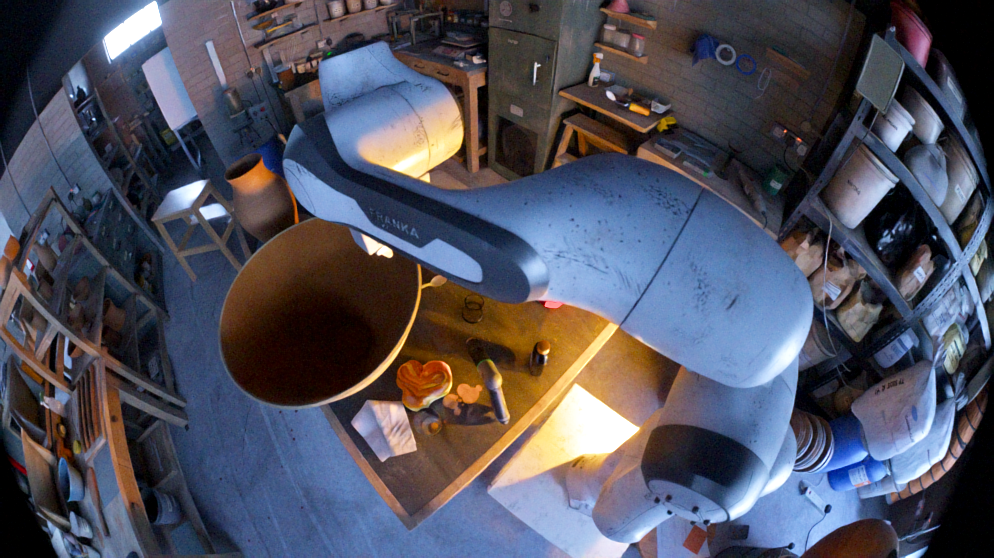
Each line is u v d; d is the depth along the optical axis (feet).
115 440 2.209
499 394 2.414
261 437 4.510
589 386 5.224
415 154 0.855
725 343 0.464
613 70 5.739
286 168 0.722
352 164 0.673
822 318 3.642
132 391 3.209
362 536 3.761
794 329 0.406
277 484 4.077
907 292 2.065
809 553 1.566
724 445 0.511
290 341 2.608
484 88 8.864
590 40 5.153
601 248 0.529
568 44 4.856
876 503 2.648
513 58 5.559
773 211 3.902
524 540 3.819
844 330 3.370
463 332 3.055
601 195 0.530
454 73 6.337
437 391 2.588
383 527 3.874
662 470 0.582
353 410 2.587
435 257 0.652
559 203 0.542
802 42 2.607
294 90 6.190
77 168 3.426
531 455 2.503
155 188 8.187
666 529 2.652
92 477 1.532
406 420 2.505
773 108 3.762
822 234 4.113
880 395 2.445
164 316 5.604
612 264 0.533
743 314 0.436
